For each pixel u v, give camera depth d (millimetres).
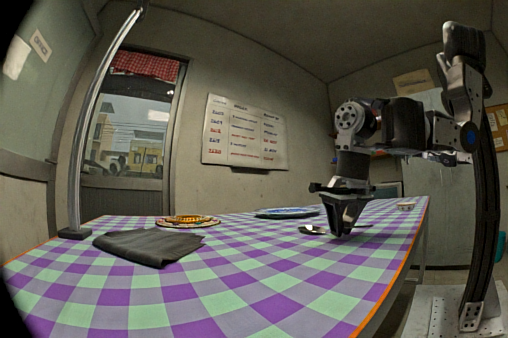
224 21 1393
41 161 248
